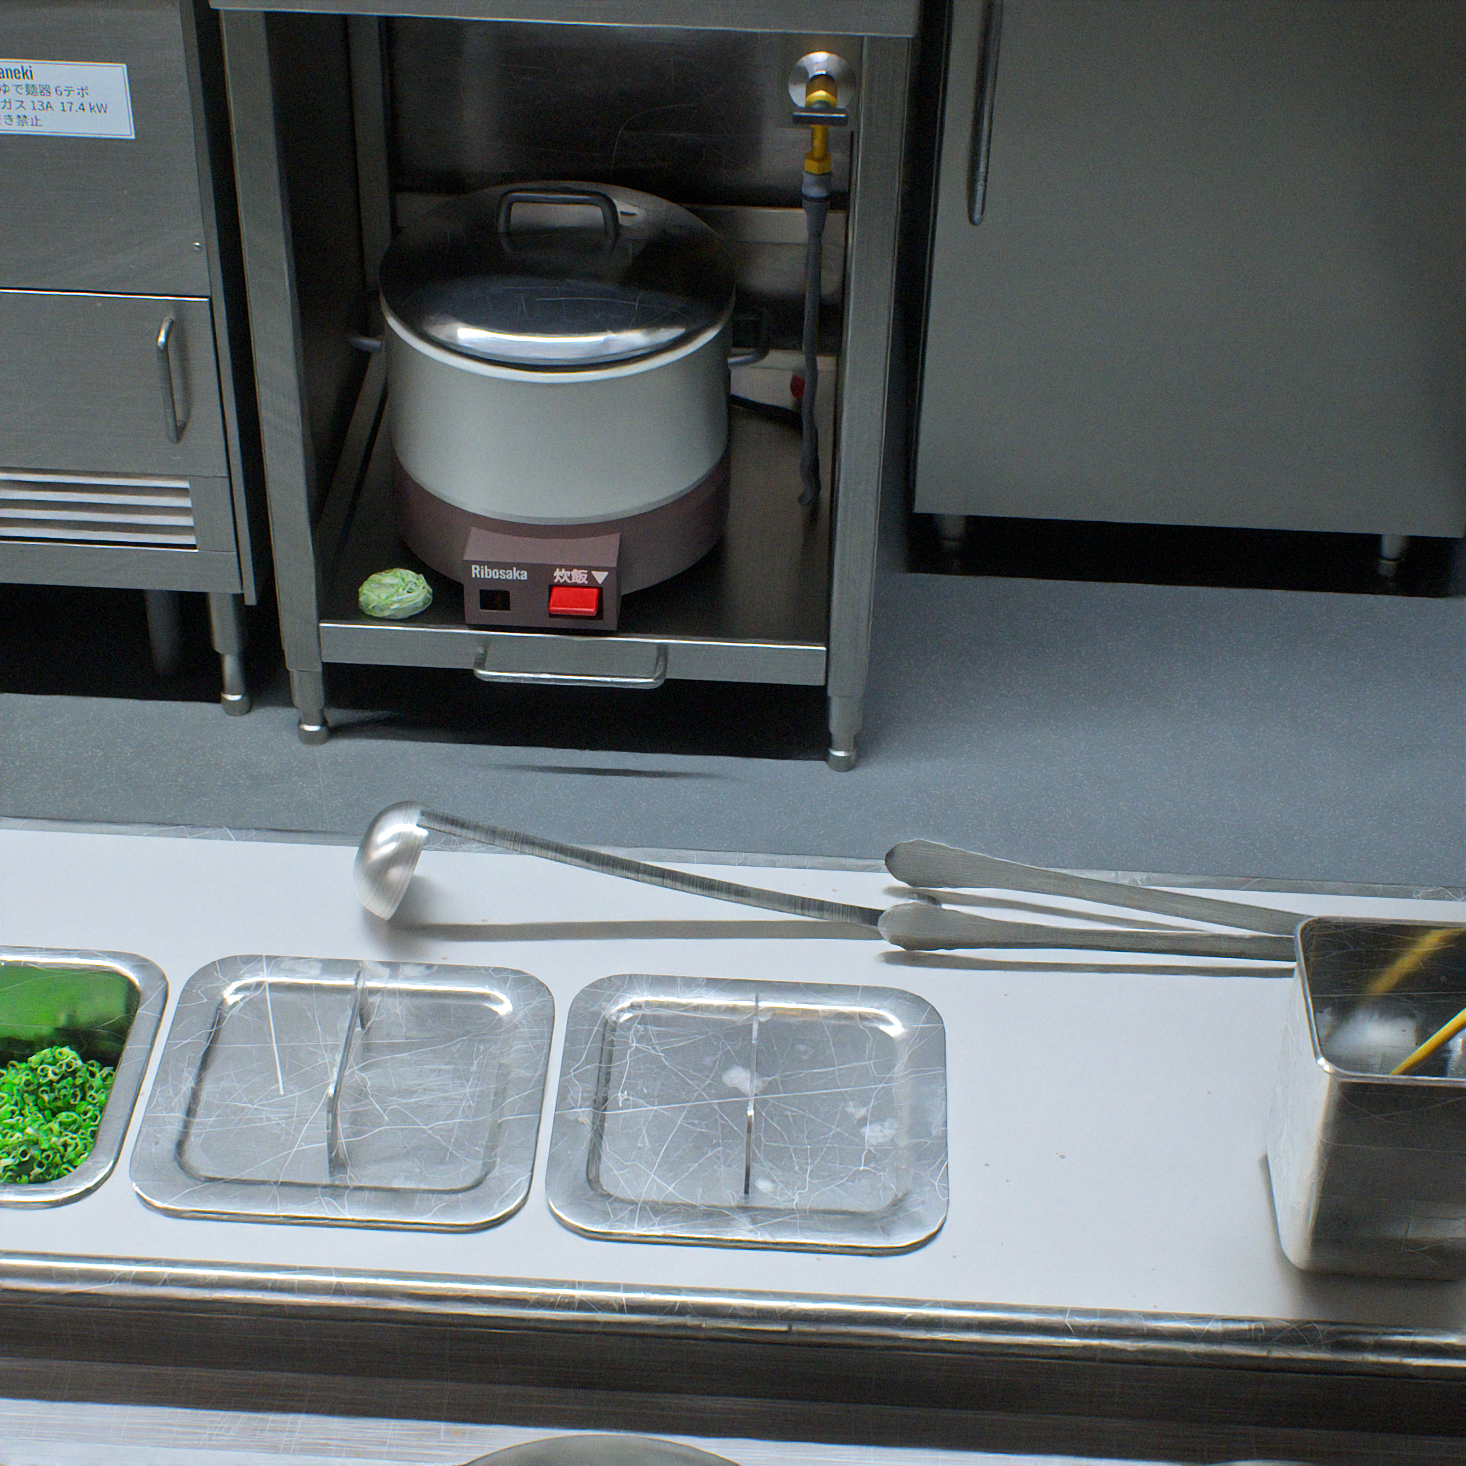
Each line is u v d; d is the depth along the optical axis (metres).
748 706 2.856
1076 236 2.730
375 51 2.898
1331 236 2.715
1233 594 3.039
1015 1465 1.111
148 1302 1.117
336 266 2.901
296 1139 1.187
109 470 2.595
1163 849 2.685
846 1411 1.131
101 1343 1.135
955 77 2.630
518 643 2.664
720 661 2.665
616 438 2.577
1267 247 2.726
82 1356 1.141
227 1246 1.139
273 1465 1.056
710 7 2.244
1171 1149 1.194
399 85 2.988
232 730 2.804
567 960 1.283
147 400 2.544
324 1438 1.114
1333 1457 1.118
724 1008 1.256
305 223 2.714
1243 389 2.830
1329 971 1.140
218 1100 1.205
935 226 2.731
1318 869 2.666
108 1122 1.189
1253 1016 1.262
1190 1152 1.193
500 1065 1.225
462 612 2.705
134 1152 1.174
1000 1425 1.127
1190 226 2.716
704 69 2.957
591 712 2.842
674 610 2.716
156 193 2.411
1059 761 2.793
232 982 1.259
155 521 2.632
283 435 2.546
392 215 3.023
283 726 2.812
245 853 1.339
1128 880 1.337
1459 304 2.755
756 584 2.755
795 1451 1.114
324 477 2.890
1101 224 2.720
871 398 2.488
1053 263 2.750
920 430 2.881
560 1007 1.257
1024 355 2.818
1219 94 2.627
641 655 2.666
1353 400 2.831
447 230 2.635
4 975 1.273
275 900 1.312
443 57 2.964
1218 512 2.926
